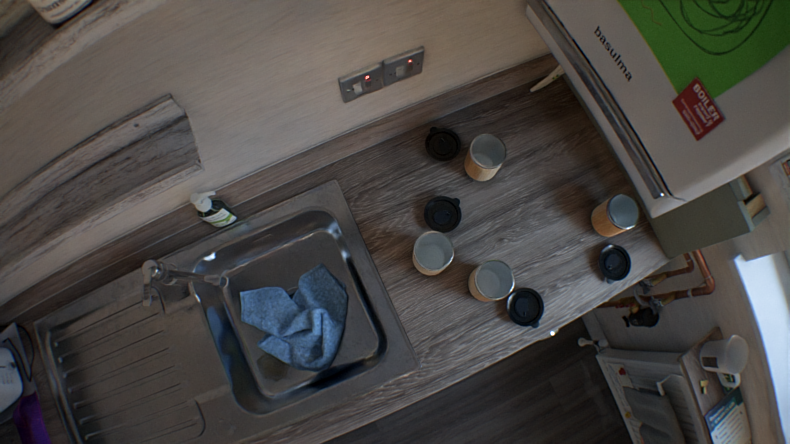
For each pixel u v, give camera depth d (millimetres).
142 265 889
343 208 1019
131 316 957
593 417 1708
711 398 907
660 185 572
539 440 1688
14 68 277
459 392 1750
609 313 1585
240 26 541
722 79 386
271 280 1123
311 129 897
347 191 1032
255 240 1036
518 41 922
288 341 1048
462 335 943
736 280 815
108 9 296
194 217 977
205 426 884
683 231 890
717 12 347
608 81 590
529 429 1702
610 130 644
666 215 932
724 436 866
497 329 946
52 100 465
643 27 471
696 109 444
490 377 1765
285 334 1041
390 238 1002
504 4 761
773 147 357
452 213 1008
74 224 572
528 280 975
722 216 747
